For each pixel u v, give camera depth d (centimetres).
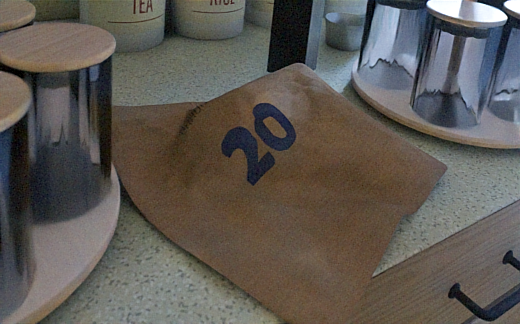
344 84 66.0
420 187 44.1
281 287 33.3
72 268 31.4
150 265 34.7
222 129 44.1
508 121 55.8
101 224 35.2
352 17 82.0
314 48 62.5
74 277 30.7
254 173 43.3
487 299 55.5
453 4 54.0
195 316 31.2
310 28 59.2
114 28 68.6
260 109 45.8
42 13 79.0
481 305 55.0
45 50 33.2
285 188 43.2
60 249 32.7
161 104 56.1
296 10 59.2
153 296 32.4
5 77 29.0
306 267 34.7
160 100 57.7
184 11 76.8
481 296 54.3
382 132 46.6
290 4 59.4
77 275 30.9
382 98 58.3
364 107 60.1
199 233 37.6
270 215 39.2
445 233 40.3
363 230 38.2
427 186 44.4
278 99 47.5
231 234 37.9
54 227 34.5
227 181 42.4
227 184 42.3
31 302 28.8
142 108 54.8
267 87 48.1
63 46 34.1
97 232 34.4
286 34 60.5
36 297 29.2
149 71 64.9
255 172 43.4
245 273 34.0
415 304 46.3
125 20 68.5
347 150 44.5
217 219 39.3
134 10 68.6
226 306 32.1
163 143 47.1
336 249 36.7
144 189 41.7
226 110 45.3
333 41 77.8
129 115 52.4
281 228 37.8
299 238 37.1
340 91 63.8
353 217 39.4
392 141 46.0
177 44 74.7
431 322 49.3
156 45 73.3
